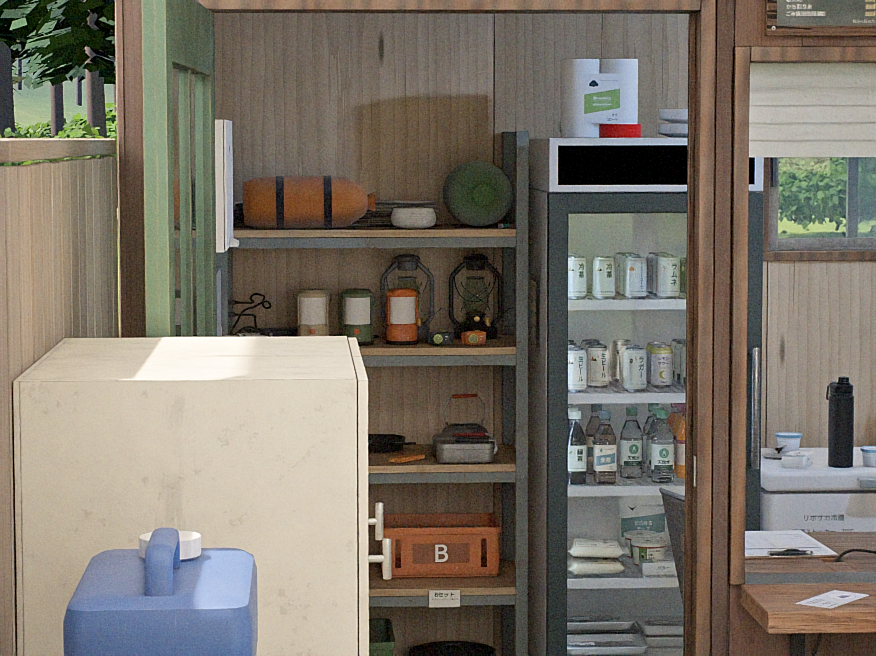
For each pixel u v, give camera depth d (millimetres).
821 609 4253
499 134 6805
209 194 4271
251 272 6795
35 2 48189
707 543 4485
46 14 47519
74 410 2770
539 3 4375
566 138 6154
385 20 6756
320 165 6781
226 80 6743
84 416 2772
